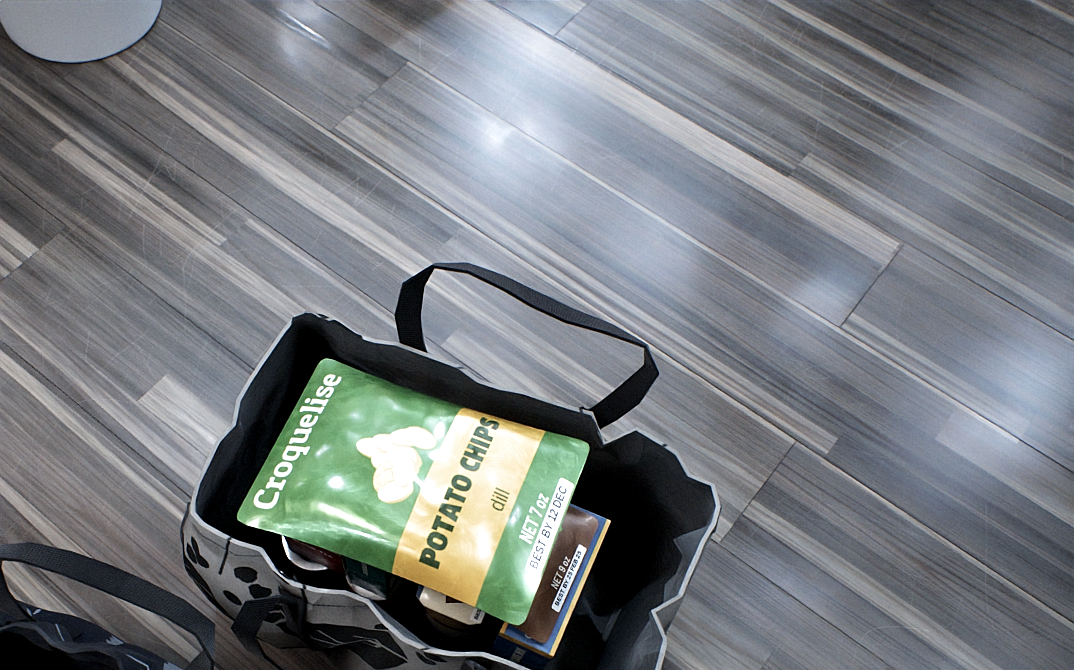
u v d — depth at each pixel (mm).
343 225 1170
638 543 946
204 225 1169
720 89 1259
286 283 1136
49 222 1169
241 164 1206
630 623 905
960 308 1128
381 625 721
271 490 708
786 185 1198
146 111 1239
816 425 1066
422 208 1181
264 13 1309
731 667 959
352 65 1273
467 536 667
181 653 961
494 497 679
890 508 1027
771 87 1261
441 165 1207
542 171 1204
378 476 685
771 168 1208
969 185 1199
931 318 1122
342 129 1229
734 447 1055
